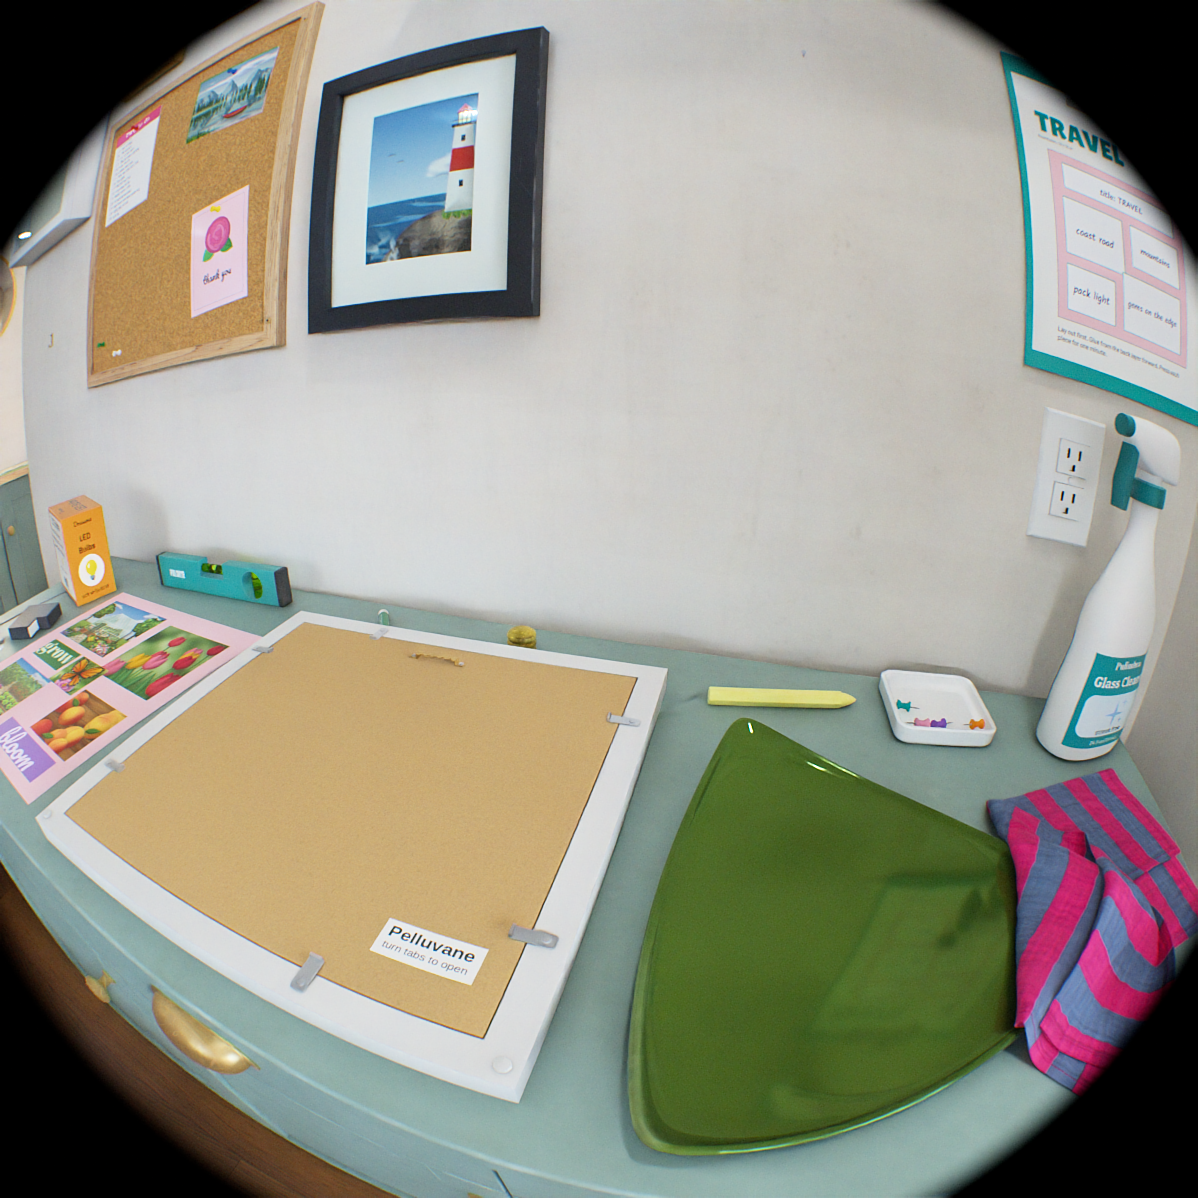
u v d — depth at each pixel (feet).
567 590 1.937
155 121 1.553
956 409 1.421
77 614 1.879
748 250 1.422
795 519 1.668
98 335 2.062
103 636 1.730
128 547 2.531
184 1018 0.826
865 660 1.758
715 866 1.028
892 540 1.608
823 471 1.597
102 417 2.286
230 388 2.004
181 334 1.927
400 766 1.202
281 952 0.746
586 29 1.224
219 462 2.145
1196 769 1.083
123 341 2.027
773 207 1.354
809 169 1.279
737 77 1.205
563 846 1.028
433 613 2.017
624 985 0.828
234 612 1.967
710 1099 0.596
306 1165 1.880
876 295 1.372
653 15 1.160
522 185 1.422
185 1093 2.039
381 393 1.853
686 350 1.575
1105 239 1.034
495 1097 0.630
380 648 1.649
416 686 1.483
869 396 1.484
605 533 1.835
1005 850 0.971
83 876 0.818
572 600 1.946
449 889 0.919
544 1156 0.545
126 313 1.969
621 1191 0.495
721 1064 0.657
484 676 1.542
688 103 1.278
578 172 1.441
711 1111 0.574
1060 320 1.200
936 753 1.354
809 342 1.476
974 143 1.084
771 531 1.700
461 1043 0.656
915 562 1.610
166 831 0.924
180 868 0.851
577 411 1.719
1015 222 1.147
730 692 1.554
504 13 1.236
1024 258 1.183
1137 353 1.133
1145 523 1.051
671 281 1.510
